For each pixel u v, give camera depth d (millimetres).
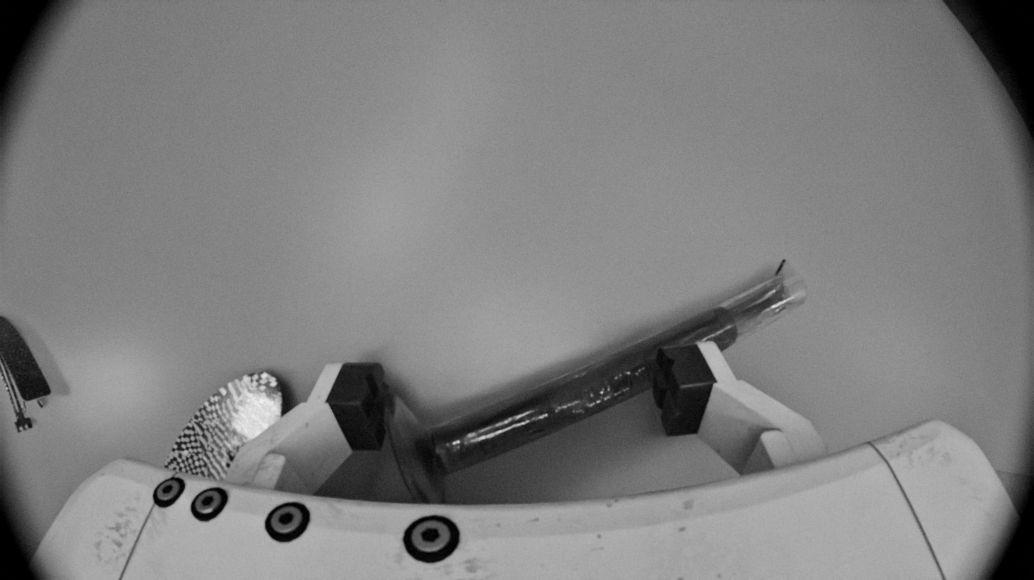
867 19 160
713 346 96
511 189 128
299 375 118
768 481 53
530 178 129
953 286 150
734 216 135
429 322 123
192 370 114
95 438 106
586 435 125
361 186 124
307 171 123
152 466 59
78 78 113
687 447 128
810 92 145
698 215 134
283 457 73
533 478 123
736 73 141
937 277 148
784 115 142
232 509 53
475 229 126
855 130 147
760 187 137
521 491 122
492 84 130
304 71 125
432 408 122
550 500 123
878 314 140
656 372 105
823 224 140
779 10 148
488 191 128
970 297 153
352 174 124
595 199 131
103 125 115
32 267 106
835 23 154
